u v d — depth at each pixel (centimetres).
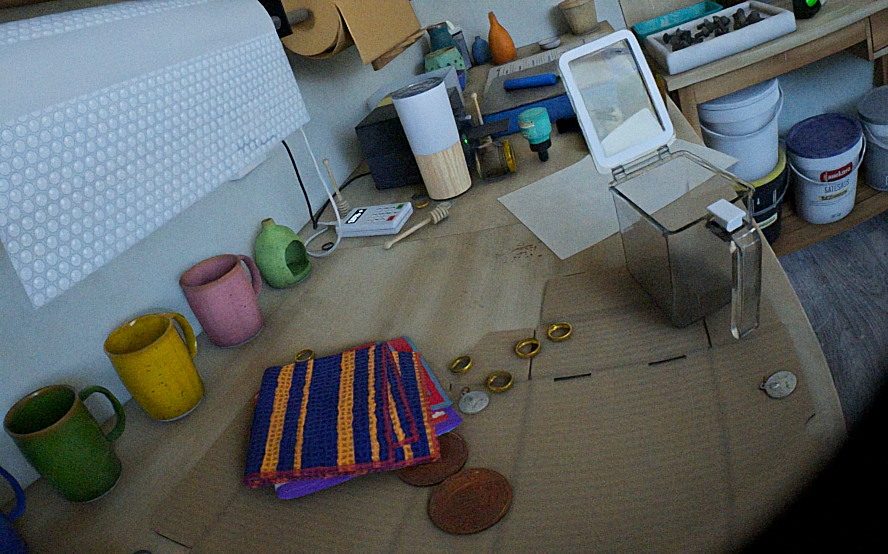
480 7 181.5
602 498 18.6
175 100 44.2
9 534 22.3
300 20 81.2
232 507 28.1
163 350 42.5
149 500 30.1
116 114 36.8
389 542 21.6
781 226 104.6
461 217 68.1
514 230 58.3
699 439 18.6
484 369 36.2
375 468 27.9
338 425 32.0
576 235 50.7
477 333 41.9
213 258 60.6
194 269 59.3
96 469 31.3
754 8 111.5
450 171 75.1
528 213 60.8
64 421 31.4
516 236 56.7
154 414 41.3
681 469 17.2
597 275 41.7
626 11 156.0
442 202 75.8
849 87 115.9
